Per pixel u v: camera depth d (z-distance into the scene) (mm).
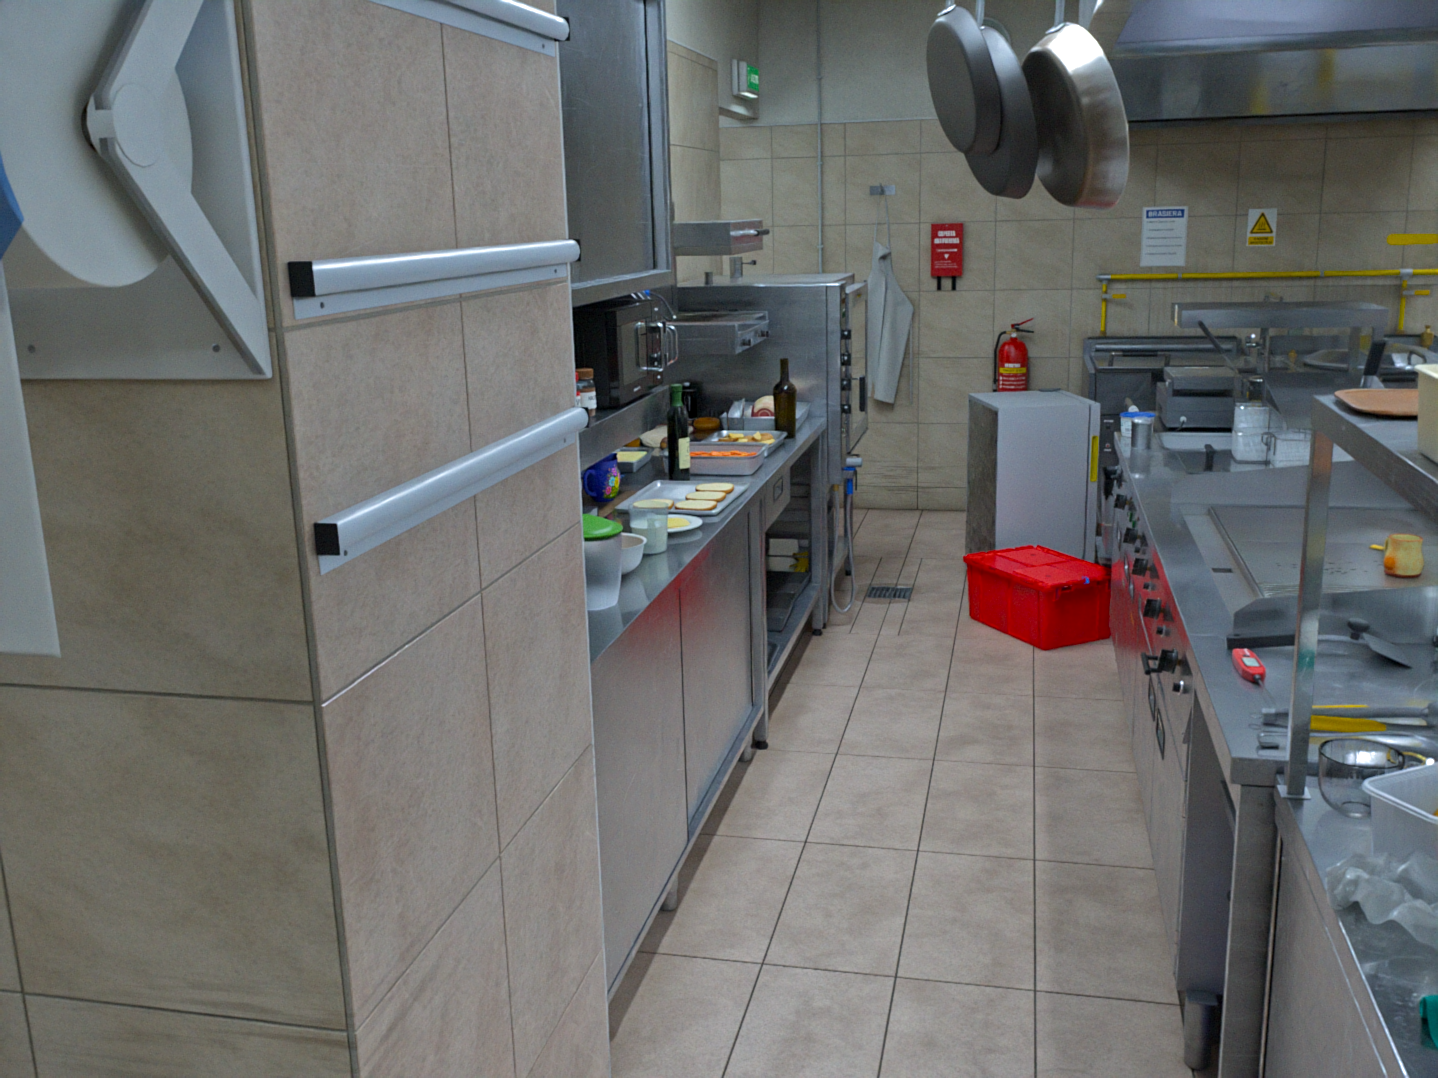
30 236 1001
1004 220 7287
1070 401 5904
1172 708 2805
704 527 3547
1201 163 7004
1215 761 2598
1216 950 2687
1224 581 3027
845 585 6255
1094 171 3208
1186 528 3396
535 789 1940
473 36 1655
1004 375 7321
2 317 986
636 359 3968
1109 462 6585
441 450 1596
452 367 1621
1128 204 7129
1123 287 7232
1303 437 3704
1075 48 3165
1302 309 4261
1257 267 7062
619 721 2763
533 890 1943
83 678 1395
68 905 1470
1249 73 5904
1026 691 4838
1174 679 2850
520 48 1807
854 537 7157
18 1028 1529
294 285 1257
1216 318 4323
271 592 1321
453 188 1611
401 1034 1533
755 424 5014
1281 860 1985
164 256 1155
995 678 4978
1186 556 3131
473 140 1663
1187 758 2651
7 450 1012
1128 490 4392
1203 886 2662
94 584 1364
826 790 4062
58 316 1287
